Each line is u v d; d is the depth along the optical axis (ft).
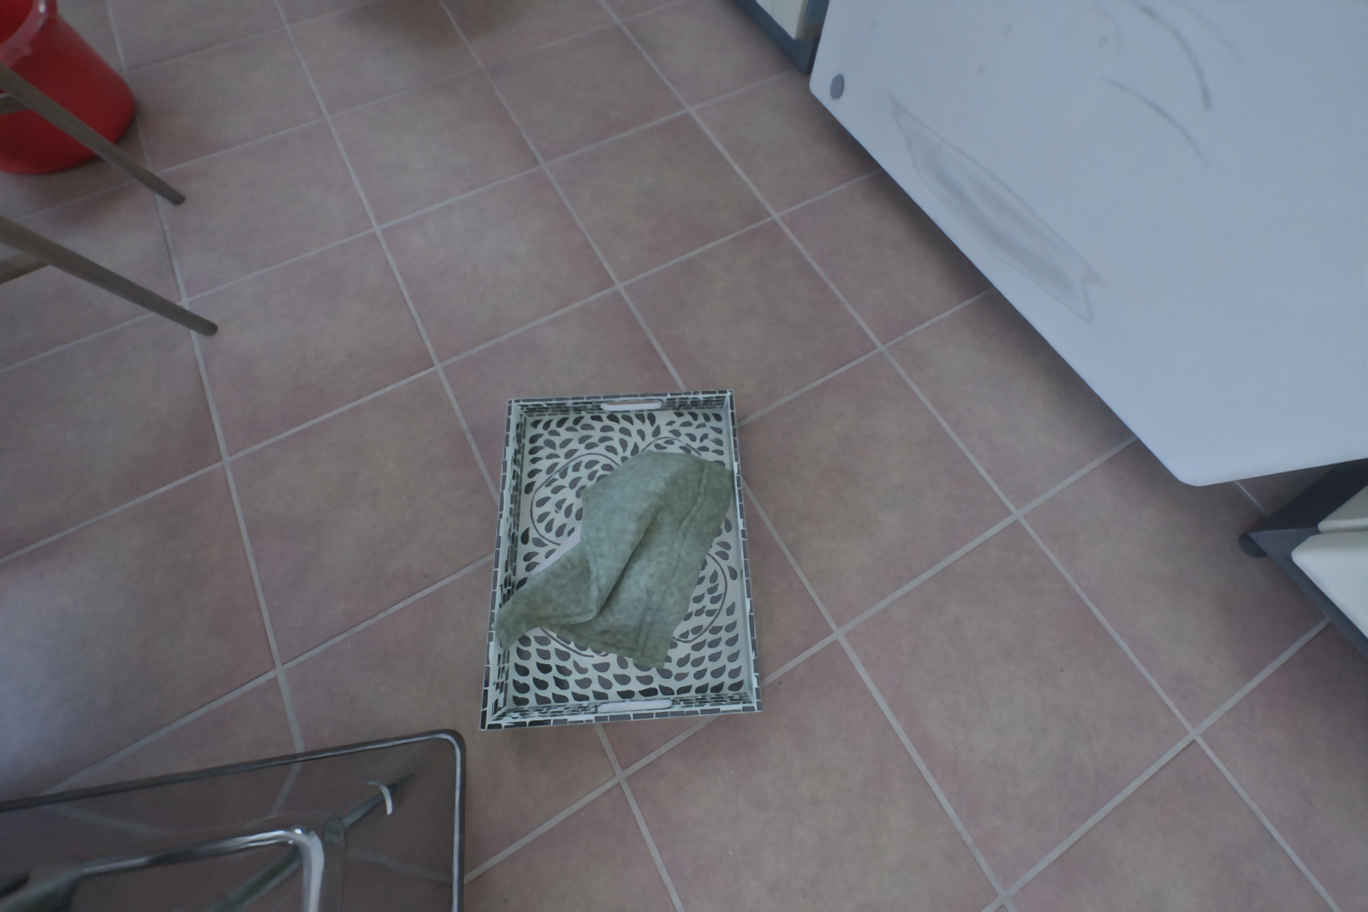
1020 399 1.924
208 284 2.040
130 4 2.674
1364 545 1.251
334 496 1.734
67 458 1.765
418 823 1.209
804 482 1.787
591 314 2.025
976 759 1.487
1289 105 1.039
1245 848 1.421
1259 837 1.431
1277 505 1.791
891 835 1.416
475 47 2.604
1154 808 1.452
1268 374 1.296
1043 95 1.443
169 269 2.063
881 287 2.102
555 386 1.905
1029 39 1.404
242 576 1.633
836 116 2.234
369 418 1.842
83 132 1.835
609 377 1.923
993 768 1.480
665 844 1.398
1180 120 1.204
